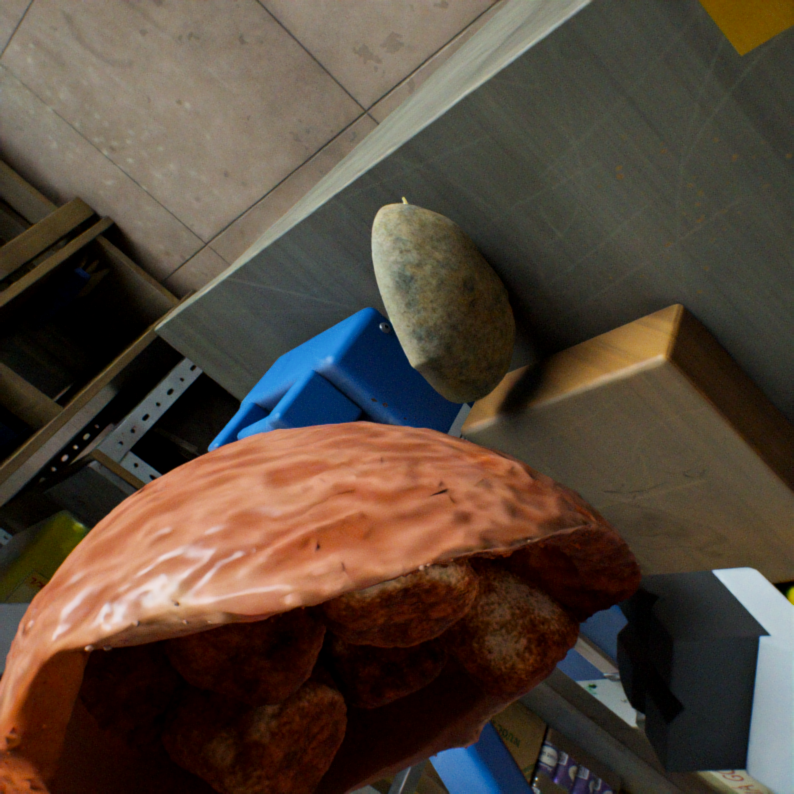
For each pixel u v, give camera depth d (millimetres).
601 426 343
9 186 1460
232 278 418
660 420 329
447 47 1058
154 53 1221
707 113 276
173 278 1575
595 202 315
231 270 415
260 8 1109
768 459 328
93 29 1228
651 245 320
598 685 483
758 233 301
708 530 367
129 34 1212
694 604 87
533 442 366
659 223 312
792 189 285
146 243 1530
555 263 342
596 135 296
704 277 322
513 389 374
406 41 1071
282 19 1110
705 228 307
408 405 376
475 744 358
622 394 326
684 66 268
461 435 391
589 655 454
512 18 575
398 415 371
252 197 1357
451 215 343
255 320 435
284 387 382
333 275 391
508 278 356
